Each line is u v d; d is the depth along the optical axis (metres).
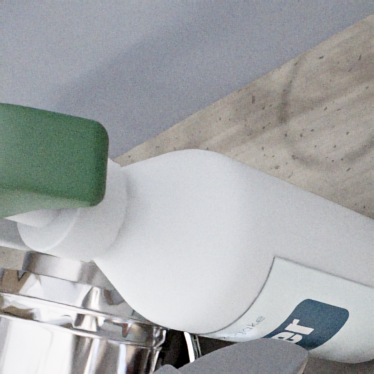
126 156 0.568
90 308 0.429
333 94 0.467
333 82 0.468
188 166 0.319
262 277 0.327
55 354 0.426
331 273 0.356
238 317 0.334
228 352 0.139
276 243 0.329
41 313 0.429
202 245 0.310
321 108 0.471
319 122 0.470
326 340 0.378
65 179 0.250
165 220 0.305
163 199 0.306
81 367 0.428
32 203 0.259
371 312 0.382
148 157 0.554
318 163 0.465
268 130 0.492
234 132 0.509
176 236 0.307
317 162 0.466
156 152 0.550
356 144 0.452
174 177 0.313
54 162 0.250
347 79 0.463
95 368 0.430
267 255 0.326
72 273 0.441
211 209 0.312
